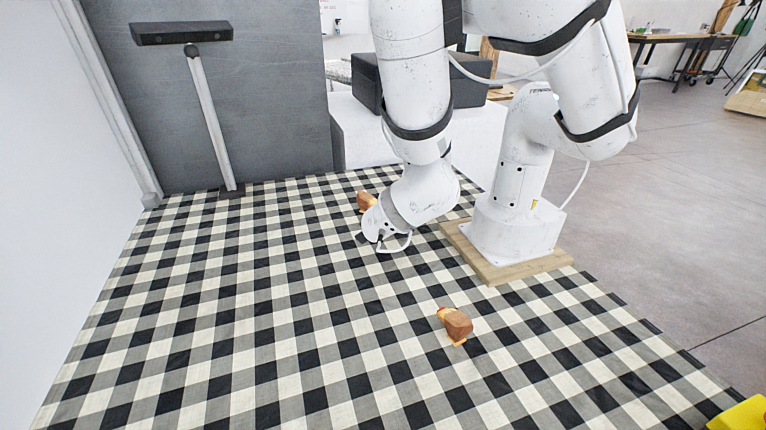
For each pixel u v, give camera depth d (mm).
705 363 1309
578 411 363
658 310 1537
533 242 538
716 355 1340
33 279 385
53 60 499
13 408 331
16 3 443
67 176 481
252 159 856
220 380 390
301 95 811
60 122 488
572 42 262
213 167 833
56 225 440
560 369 405
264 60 742
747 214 2260
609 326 460
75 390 379
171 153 782
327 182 829
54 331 402
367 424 350
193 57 602
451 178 432
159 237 629
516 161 481
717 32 5692
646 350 428
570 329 455
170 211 708
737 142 3474
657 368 407
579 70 285
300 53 759
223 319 466
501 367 406
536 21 259
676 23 5671
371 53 1162
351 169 896
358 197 689
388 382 389
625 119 328
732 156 3144
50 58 492
